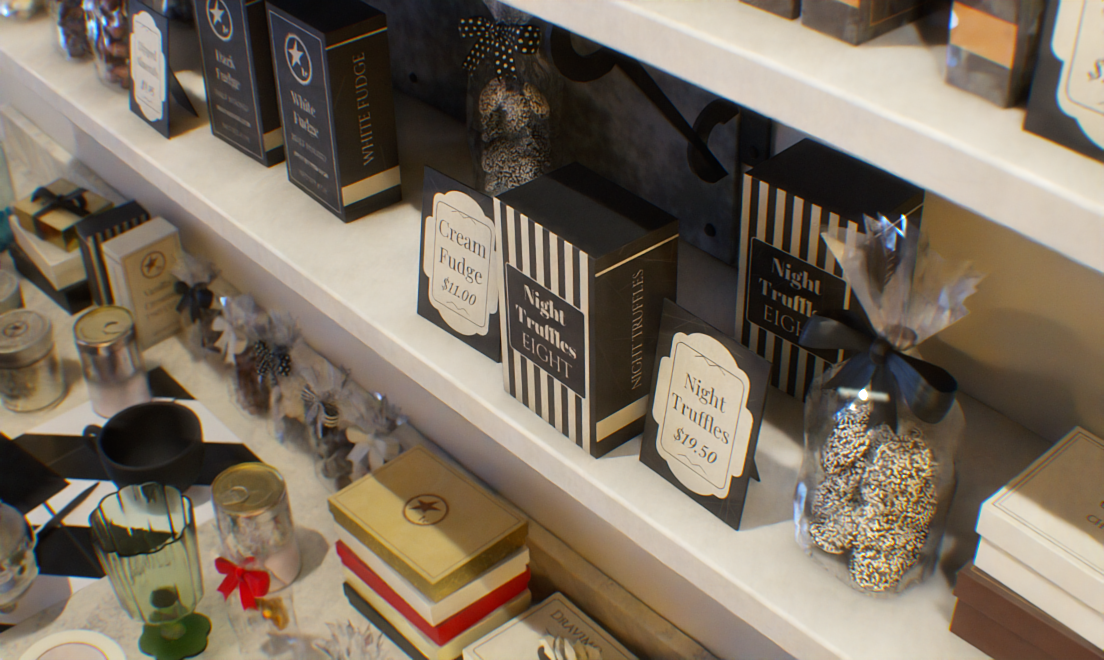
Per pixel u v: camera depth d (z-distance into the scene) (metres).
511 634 1.232
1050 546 0.612
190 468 1.436
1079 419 0.778
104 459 1.416
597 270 0.729
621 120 0.980
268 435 1.561
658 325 0.783
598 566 1.275
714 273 0.952
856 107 0.528
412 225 1.014
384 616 1.297
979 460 0.788
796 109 0.553
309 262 0.979
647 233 0.743
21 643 1.306
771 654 1.119
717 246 0.957
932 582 0.713
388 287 0.950
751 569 0.727
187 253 1.725
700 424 0.751
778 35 0.574
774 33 0.575
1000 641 0.658
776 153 0.886
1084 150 0.487
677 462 0.774
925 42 0.567
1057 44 0.482
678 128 0.829
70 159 1.943
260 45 1.035
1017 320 0.787
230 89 1.083
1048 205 0.476
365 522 1.242
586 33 0.633
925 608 0.698
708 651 1.191
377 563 1.248
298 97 1.001
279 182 1.072
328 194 1.023
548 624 1.241
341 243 0.997
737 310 0.845
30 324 1.580
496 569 1.232
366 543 1.251
